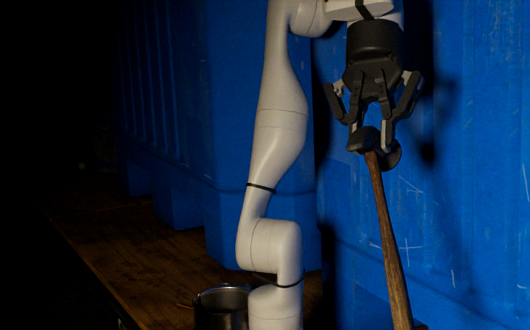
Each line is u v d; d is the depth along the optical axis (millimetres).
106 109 4437
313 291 1948
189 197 2229
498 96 1145
